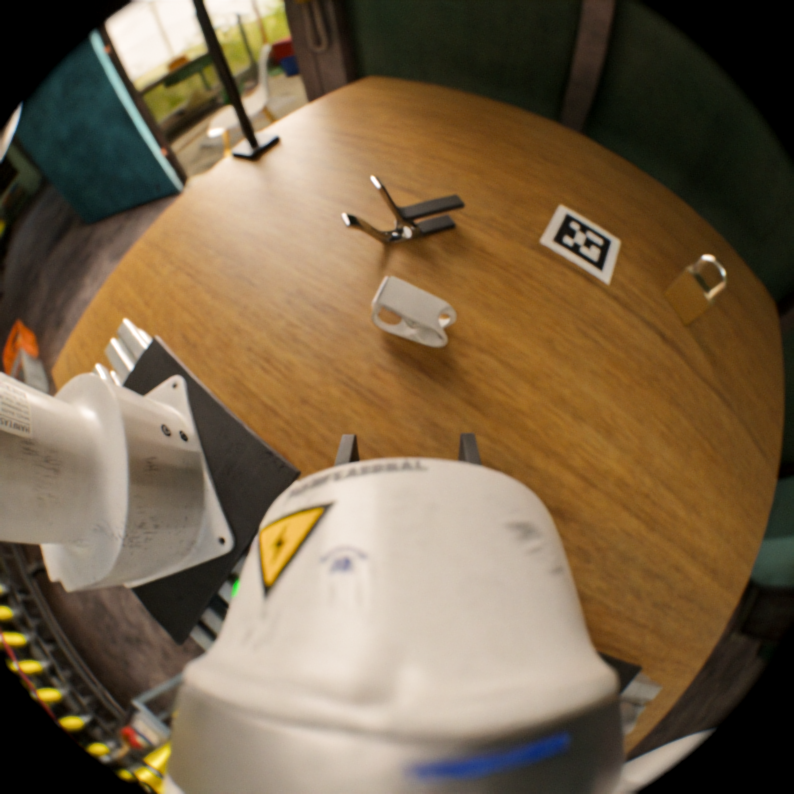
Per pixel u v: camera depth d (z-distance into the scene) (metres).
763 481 0.178
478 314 0.257
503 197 0.298
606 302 0.254
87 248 1.662
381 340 0.256
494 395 0.237
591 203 0.294
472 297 0.262
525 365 0.242
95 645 0.802
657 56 0.135
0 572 0.540
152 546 0.128
